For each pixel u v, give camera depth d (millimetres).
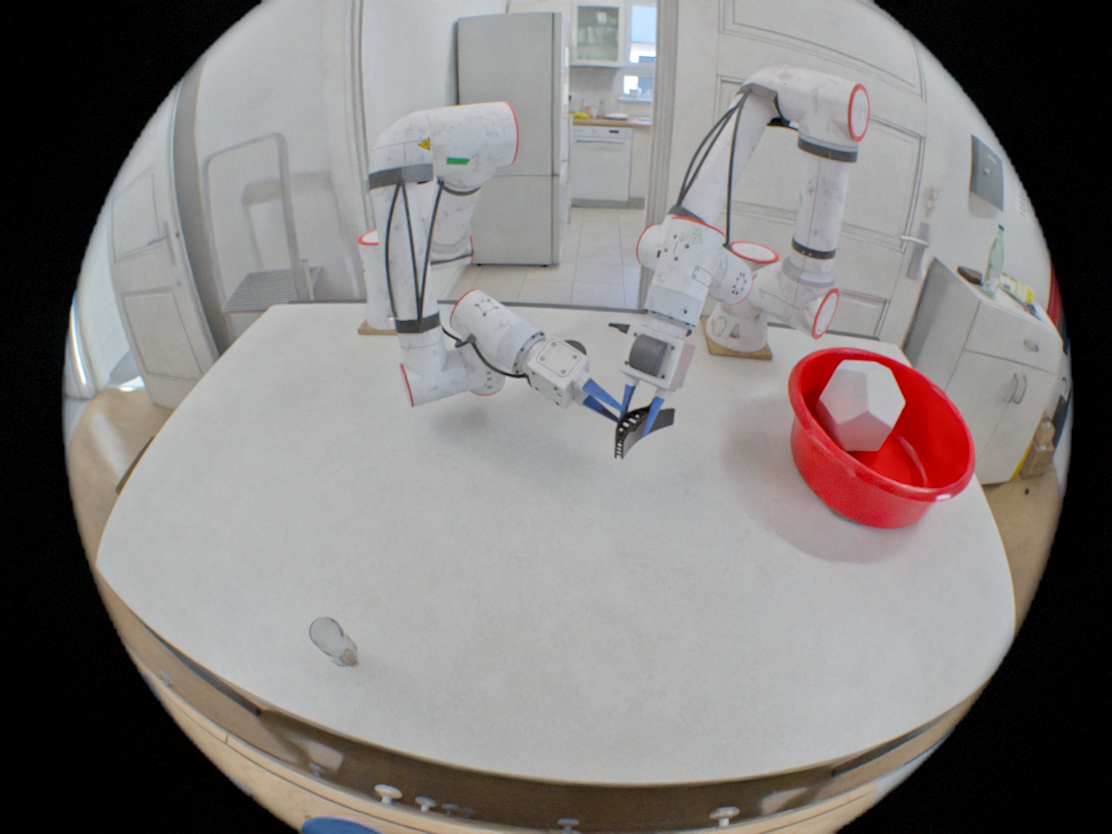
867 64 928
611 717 475
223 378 971
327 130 1299
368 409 891
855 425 717
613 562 648
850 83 549
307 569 610
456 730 455
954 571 579
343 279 1691
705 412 898
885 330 1472
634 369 666
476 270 3329
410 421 867
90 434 1872
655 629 566
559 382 693
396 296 727
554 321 1150
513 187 2975
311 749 962
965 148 1074
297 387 944
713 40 1025
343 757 968
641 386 957
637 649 545
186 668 1034
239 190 1435
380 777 940
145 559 558
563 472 779
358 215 1511
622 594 608
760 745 429
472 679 509
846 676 483
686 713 474
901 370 803
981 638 456
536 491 747
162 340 1765
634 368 659
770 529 685
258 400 908
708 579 622
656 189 1425
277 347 1071
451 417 878
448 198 825
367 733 436
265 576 590
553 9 3397
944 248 1379
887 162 1119
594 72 4085
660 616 581
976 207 1223
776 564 635
